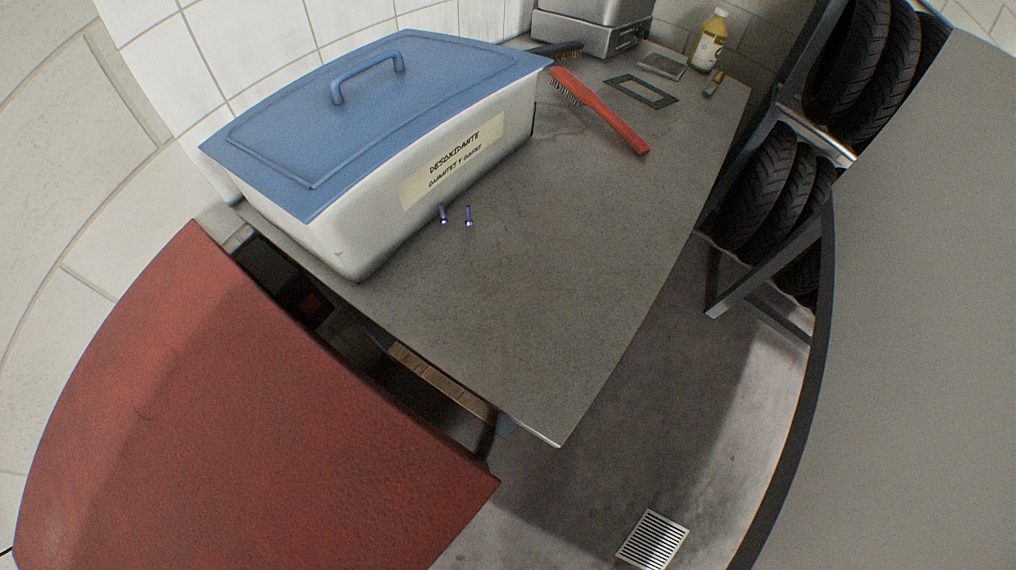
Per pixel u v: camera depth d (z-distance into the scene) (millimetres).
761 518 369
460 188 403
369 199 287
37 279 177
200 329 279
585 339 343
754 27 771
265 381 262
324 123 285
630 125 502
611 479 1045
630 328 349
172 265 311
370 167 255
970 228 166
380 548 213
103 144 193
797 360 1228
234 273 306
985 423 99
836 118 565
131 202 268
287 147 270
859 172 492
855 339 368
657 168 457
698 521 972
